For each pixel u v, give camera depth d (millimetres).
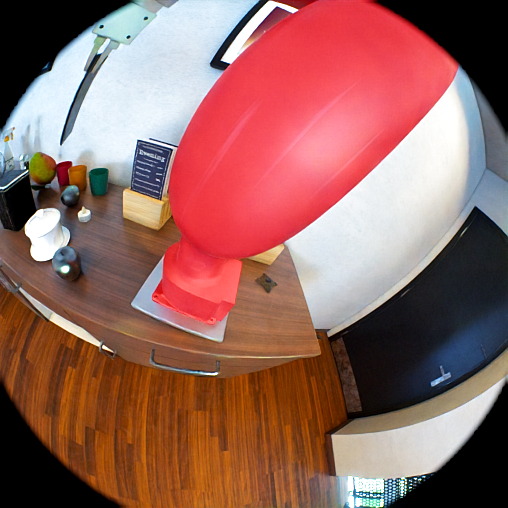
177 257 226
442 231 672
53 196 206
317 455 544
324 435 710
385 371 850
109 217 306
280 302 412
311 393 1023
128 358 492
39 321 335
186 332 244
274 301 404
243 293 374
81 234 228
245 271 433
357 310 1361
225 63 203
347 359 1265
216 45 162
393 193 506
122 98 212
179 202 60
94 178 366
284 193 51
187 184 53
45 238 123
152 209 328
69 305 141
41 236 112
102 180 383
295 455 538
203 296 219
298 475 383
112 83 156
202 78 238
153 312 225
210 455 428
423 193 483
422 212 566
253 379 962
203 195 53
